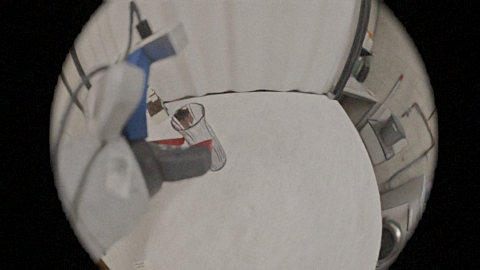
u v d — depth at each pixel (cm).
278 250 18.4
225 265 16.1
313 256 15.0
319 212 23.1
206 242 20.2
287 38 31.0
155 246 16.1
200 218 24.2
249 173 31.6
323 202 24.6
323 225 20.4
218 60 40.2
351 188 24.9
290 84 51.2
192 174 9.0
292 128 40.2
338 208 22.3
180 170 8.3
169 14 17.3
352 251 10.5
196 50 35.0
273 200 26.9
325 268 10.5
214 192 28.6
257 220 24.0
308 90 53.8
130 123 5.4
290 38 30.6
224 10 21.9
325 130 39.3
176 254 16.2
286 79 47.6
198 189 29.0
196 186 29.5
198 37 30.2
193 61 38.0
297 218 23.2
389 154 47.5
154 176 6.4
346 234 16.0
